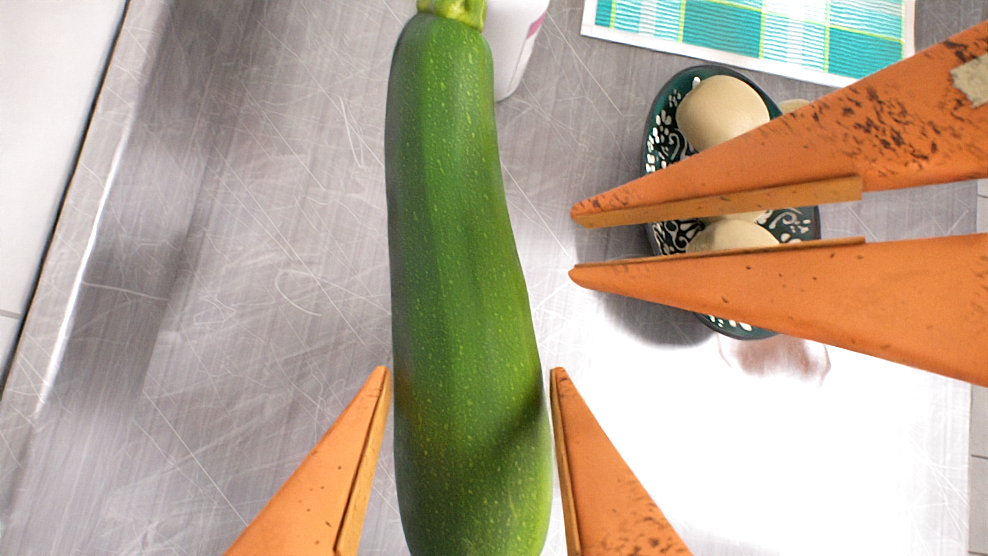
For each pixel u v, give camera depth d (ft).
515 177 1.361
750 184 0.541
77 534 1.038
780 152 0.531
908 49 1.542
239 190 1.279
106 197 0.928
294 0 1.367
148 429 1.179
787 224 1.314
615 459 0.546
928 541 1.338
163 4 0.988
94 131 0.939
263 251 1.264
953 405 1.401
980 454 4.628
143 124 0.984
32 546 0.908
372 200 1.311
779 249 0.521
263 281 1.254
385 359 1.258
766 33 1.497
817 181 0.518
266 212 1.279
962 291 0.444
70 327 0.895
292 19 1.358
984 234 0.452
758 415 1.338
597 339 1.322
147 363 1.179
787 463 1.328
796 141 0.526
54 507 0.948
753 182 0.539
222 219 1.265
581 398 0.627
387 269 1.290
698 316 1.193
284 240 1.273
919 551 1.332
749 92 1.216
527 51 1.208
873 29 1.539
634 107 1.428
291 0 1.366
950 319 0.444
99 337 0.981
